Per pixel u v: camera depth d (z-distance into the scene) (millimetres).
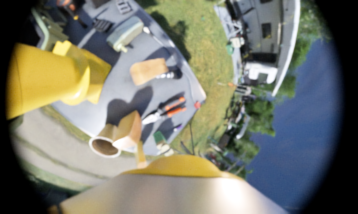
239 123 5031
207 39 986
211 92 1509
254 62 2200
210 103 1614
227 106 2815
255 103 9505
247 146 7287
